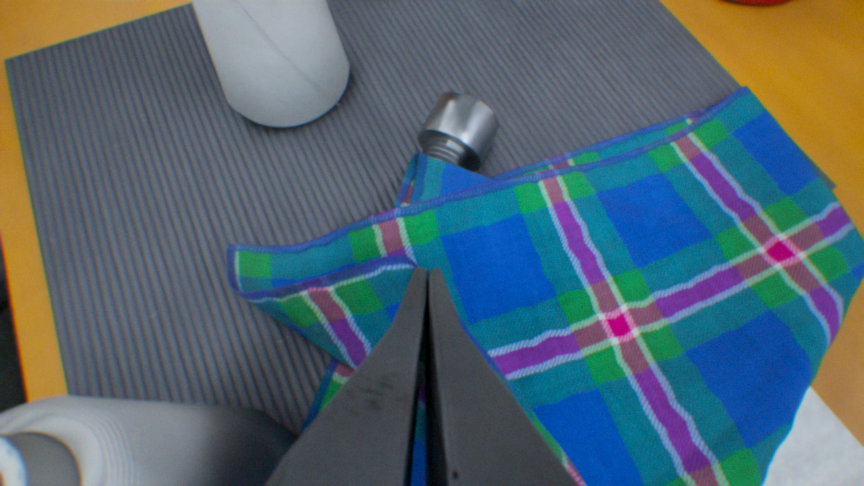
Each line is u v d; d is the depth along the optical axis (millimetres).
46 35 269
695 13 284
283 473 80
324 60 216
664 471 174
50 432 88
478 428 90
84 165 231
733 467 169
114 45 262
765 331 191
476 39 268
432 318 119
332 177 230
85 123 240
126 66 256
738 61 269
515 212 210
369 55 262
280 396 189
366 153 236
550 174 219
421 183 194
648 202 223
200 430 119
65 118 242
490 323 199
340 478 80
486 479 81
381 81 254
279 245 215
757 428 174
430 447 117
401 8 276
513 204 209
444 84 254
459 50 264
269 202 224
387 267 152
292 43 199
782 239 208
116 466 88
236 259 203
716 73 260
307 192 227
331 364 193
